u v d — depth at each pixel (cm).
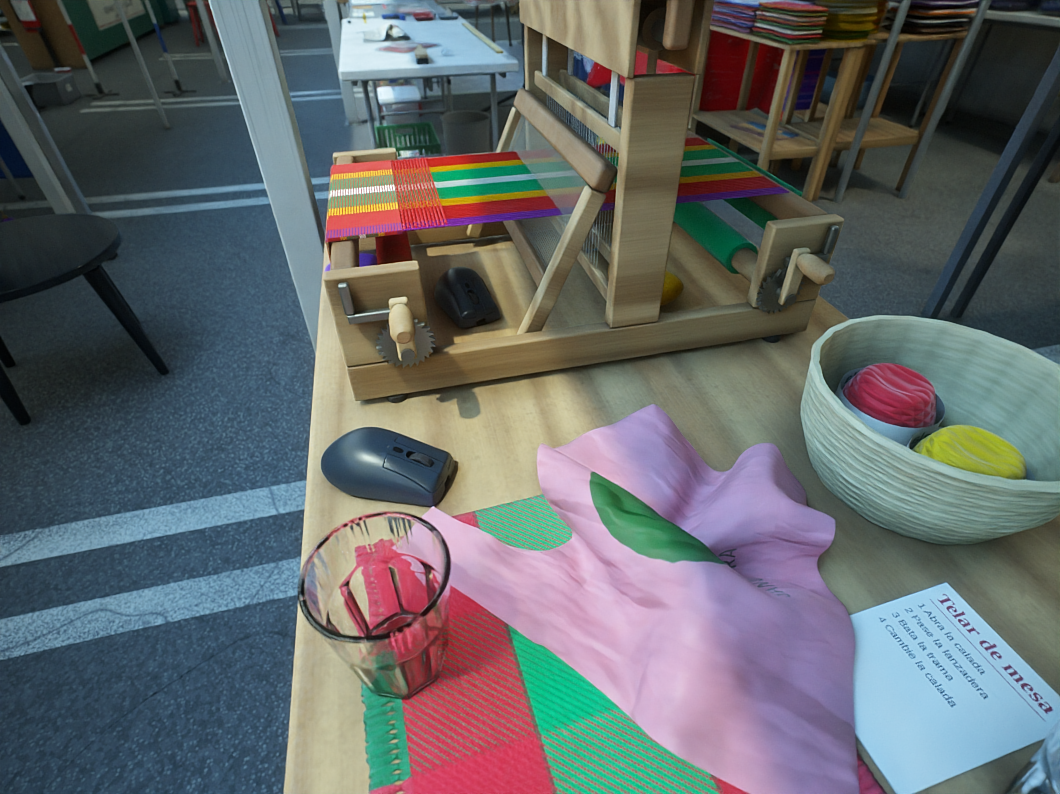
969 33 264.1
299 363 194.4
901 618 42.9
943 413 53.5
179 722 106.5
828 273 57.5
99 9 655.8
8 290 147.6
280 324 213.6
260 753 102.4
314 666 40.4
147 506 146.4
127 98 502.1
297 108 473.5
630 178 53.5
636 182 53.9
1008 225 192.6
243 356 197.8
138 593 127.1
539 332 63.7
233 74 100.3
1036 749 36.3
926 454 48.1
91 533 139.8
